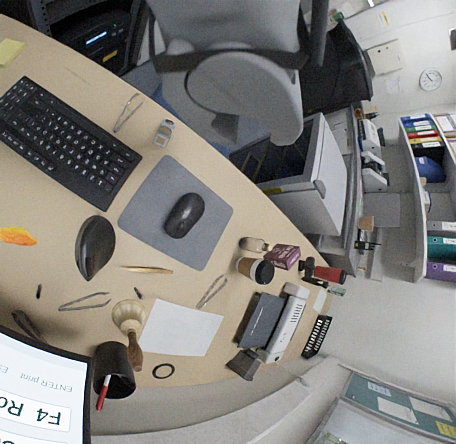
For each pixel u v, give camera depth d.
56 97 0.135
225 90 0.058
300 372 0.649
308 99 1.222
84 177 0.202
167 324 0.328
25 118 0.103
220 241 0.411
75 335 0.197
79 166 0.192
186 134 0.331
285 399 0.360
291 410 0.304
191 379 0.370
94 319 0.228
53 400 0.052
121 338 0.260
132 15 0.272
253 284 0.498
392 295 0.777
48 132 0.142
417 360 0.425
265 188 0.643
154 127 0.283
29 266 0.150
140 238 0.288
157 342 0.311
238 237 0.447
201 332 0.387
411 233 0.812
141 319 0.265
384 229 0.984
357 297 0.983
